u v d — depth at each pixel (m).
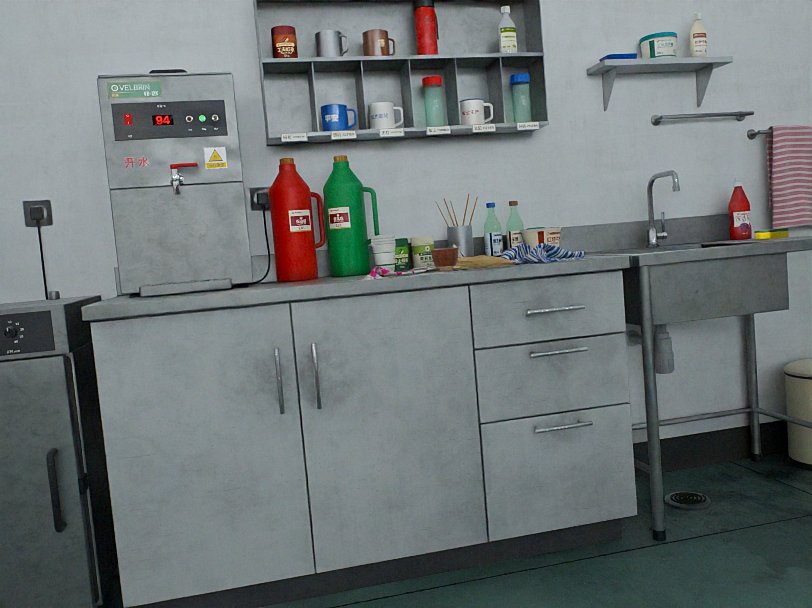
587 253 2.578
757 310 2.207
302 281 2.174
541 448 2.041
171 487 1.817
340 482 1.915
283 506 1.884
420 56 2.309
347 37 2.271
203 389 1.822
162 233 2.029
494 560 2.101
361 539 1.936
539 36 2.418
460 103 2.411
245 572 1.870
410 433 1.951
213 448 1.836
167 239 2.032
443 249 1.979
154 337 1.789
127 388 1.781
